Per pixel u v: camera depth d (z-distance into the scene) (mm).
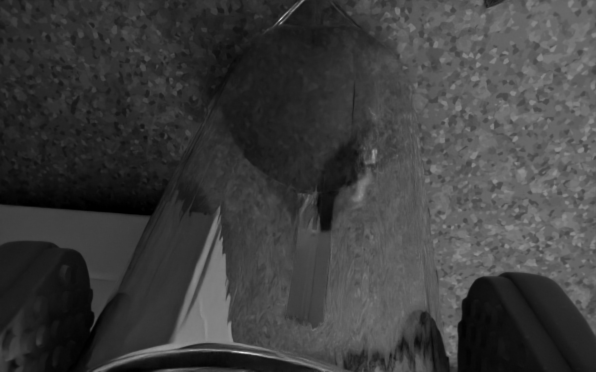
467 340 93
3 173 205
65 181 204
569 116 172
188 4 167
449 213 194
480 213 193
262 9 166
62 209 197
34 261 83
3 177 206
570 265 200
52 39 177
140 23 172
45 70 183
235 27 169
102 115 189
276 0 164
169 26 171
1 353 68
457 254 203
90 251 178
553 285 86
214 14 168
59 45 178
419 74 171
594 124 173
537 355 70
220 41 172
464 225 196
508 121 175
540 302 80
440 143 181
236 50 173
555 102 171
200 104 183
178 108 185
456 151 182
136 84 182
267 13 166
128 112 187
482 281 90
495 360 82
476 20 161
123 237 184
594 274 201
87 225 189
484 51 165
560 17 158
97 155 197
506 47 164
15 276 78
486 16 160
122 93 184
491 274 206
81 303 92
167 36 173
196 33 171
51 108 190
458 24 162
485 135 178
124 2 169
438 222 197
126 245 181
